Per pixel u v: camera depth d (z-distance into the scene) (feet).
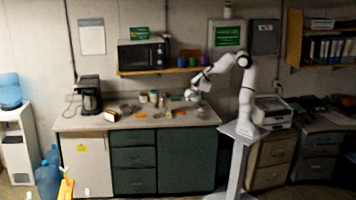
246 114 6.843
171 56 8.944
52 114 9.831
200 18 8.501
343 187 7.905
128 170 8.159
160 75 9.136
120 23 8.638
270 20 8.105
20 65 9.240
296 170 7.683
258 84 9.160
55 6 8.535
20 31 8.844
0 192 9.273
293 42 8.133
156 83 9.285
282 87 9.164
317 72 8.918
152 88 9.352
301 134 7.550
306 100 9.178
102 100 9.448
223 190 8.565
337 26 7.758
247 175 8.518
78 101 9.532
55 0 8.473
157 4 8.404
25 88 9.521
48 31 8.810
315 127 7.313
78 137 7.968
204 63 7.811
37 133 10.121
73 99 9.519
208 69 6.934
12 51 9.080
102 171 8.344
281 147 7.597
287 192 7.799
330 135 7.146
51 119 9.901
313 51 7.790
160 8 8.441
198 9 8.411
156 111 8.293
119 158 8.027
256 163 7.871
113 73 9.216
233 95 9.327
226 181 9.024
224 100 9.405
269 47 8.390
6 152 9.089
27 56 9.123
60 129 7.691
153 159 7.995
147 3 8.404
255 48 8.422
